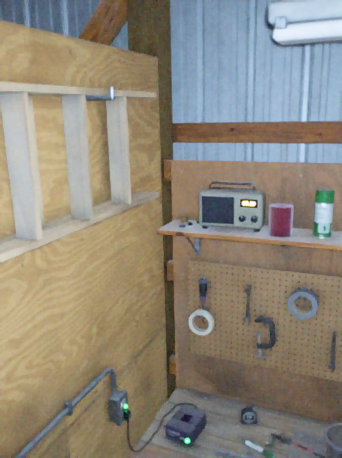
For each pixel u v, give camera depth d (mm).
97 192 1534
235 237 1711
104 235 1600
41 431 1354
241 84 1944
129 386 1888
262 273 1896
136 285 1866
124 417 1737
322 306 1831
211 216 1795
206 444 1857
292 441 1840
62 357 1429
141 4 1843
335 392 1927
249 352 2015
